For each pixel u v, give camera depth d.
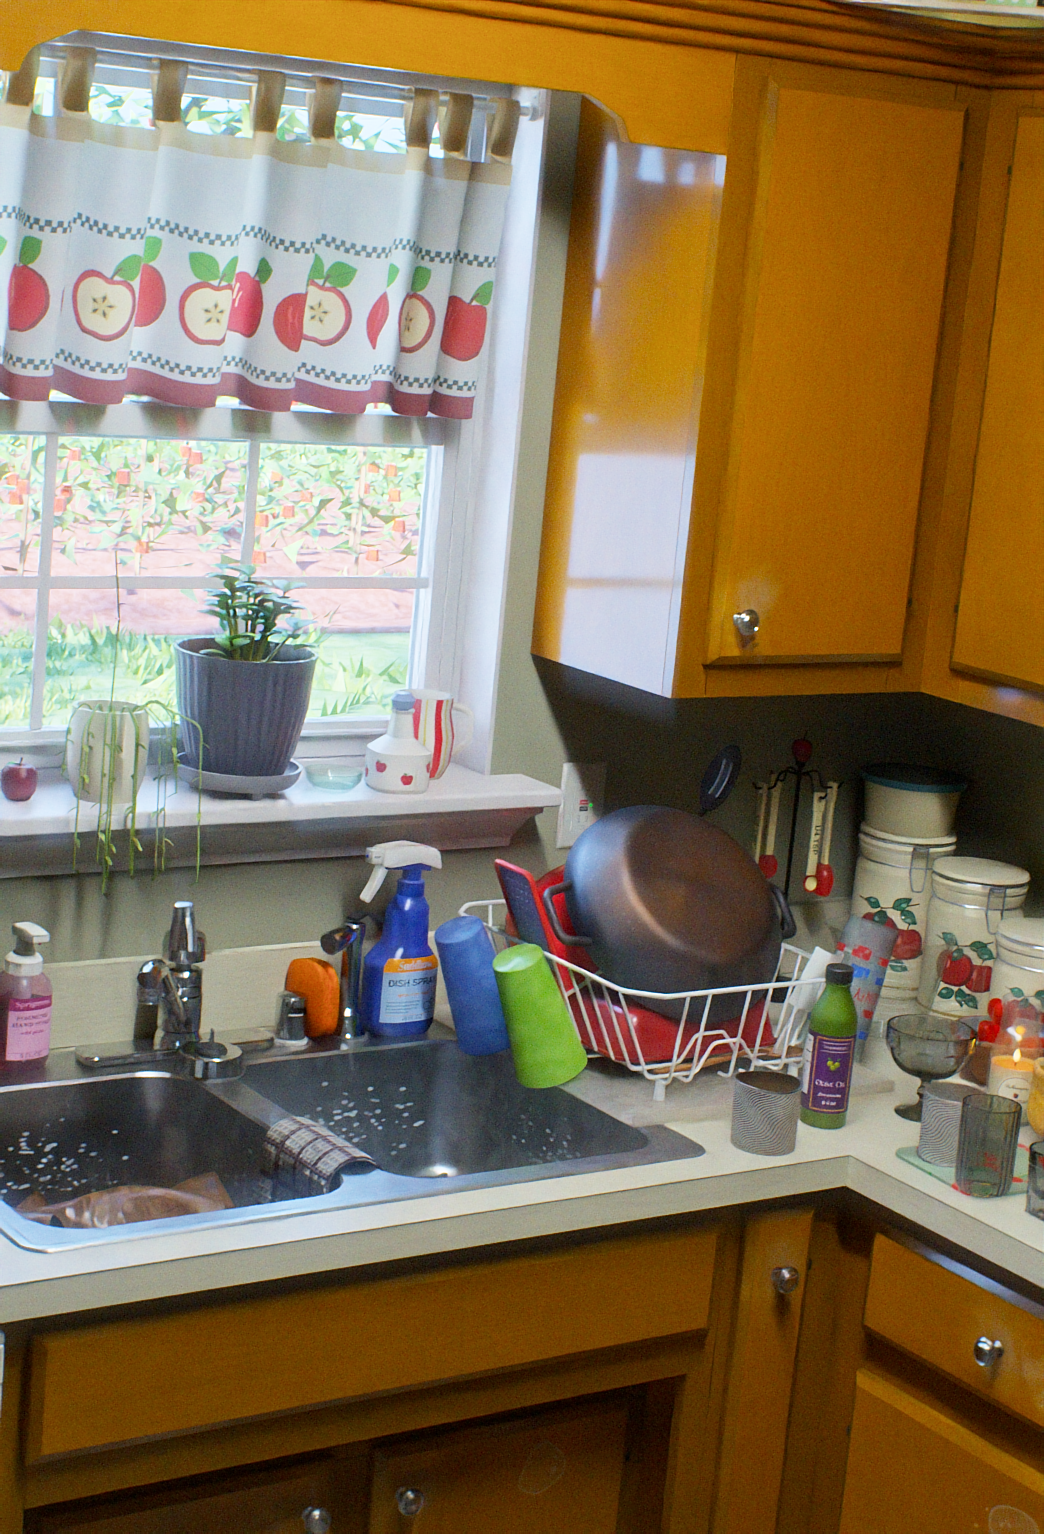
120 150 3.061
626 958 3.290
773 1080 3.178
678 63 3.120
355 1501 3.018
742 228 3.221
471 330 3.391
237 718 3.231
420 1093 3.423
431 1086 3.430
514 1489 3.118
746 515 3.289
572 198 3.439
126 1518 2.827
